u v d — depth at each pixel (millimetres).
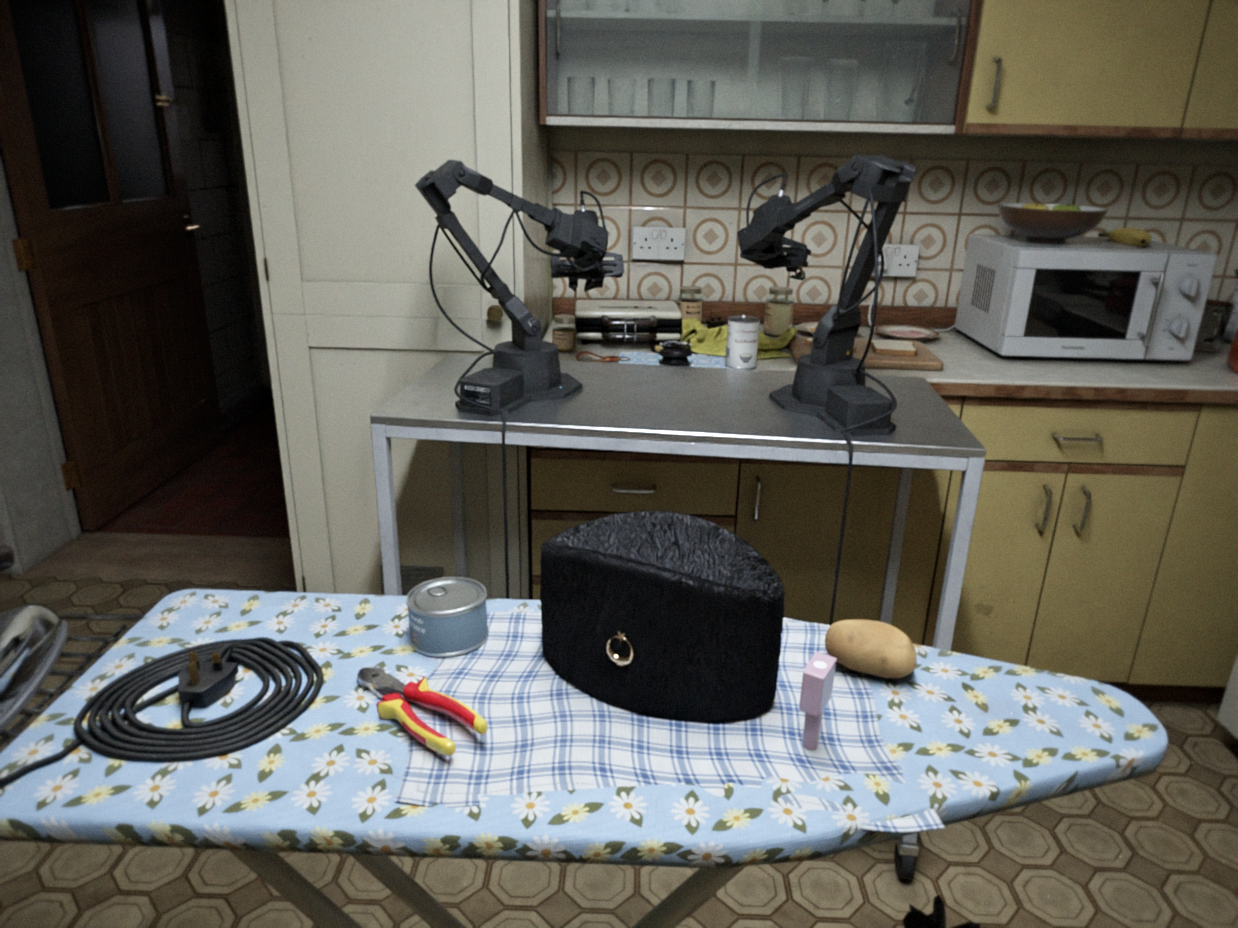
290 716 791
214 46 4216
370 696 832
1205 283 2033
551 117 2049
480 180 1503
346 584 2216
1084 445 2004
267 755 750
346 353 2004
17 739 763
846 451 1449
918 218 2388
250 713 794
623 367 1880
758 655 782
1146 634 2172
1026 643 2190
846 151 2338
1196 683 2217
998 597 2147
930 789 728
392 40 1772
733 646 772
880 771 747
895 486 2052
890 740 787
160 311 3544
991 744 784
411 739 771
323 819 682
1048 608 2154
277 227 1901
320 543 2169
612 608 787
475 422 1503
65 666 2366
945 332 2426
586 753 760
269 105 1815
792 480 2054
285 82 1806
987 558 2111
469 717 762
